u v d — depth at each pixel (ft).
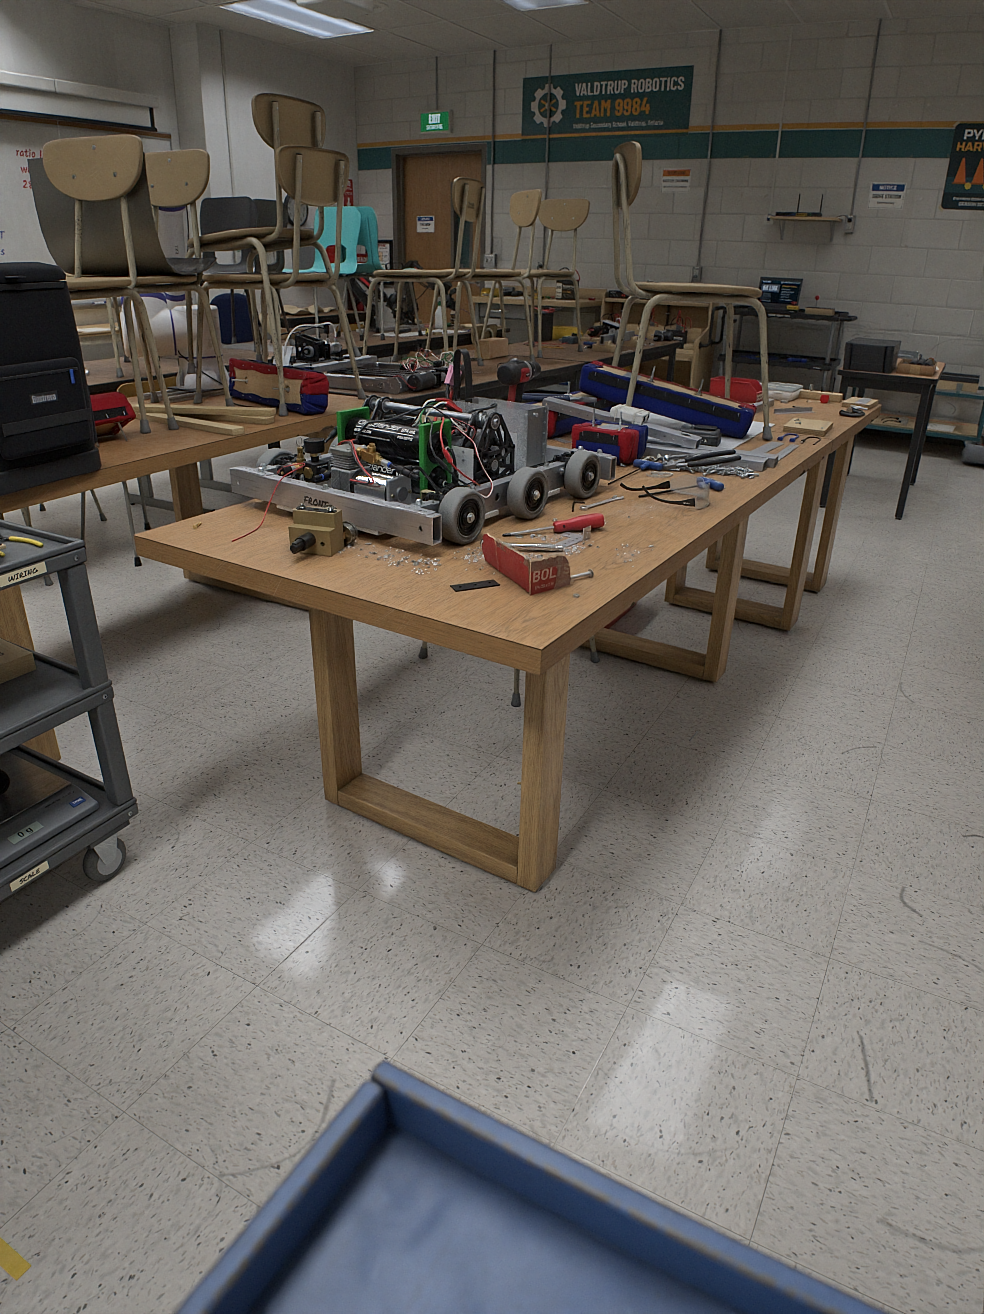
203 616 9.990
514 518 5.515
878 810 6.678
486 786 6.911
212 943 5.265
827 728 7.853
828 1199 3.828
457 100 23.603
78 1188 3.799
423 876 5.895
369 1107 1.150
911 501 15.545
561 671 5.136
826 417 9.485
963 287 19.355
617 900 5.705
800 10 17.885
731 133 20.539
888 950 5.294
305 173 8.108
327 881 5.825
